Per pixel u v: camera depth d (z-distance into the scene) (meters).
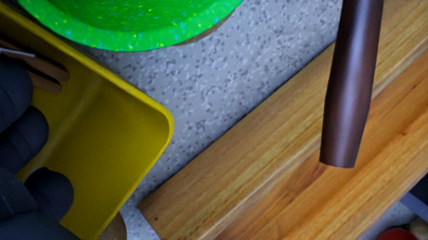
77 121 0.247
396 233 0.514
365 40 0.175
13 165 0.164
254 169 0.289
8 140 0.163
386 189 0.404
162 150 0.214
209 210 0.282
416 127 0.430
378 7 0.175
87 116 0.246
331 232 0.397
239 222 0.360
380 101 0.390
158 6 0.141
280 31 0.306
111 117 0.237
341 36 0.180
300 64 0.331
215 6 0.138
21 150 0.166
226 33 0.283
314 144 0.290
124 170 0.221
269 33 0.302
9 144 0.163
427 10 0.321
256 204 0.361
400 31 0.318
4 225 0.076
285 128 0.301
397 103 0.407
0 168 0.090
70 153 0.243
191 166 0.308
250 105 0.323
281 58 0.318
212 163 0.303
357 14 0.175
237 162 0.297
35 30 0.157
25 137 0.168
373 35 0.176
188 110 0.295
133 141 0.224
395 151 0.423
